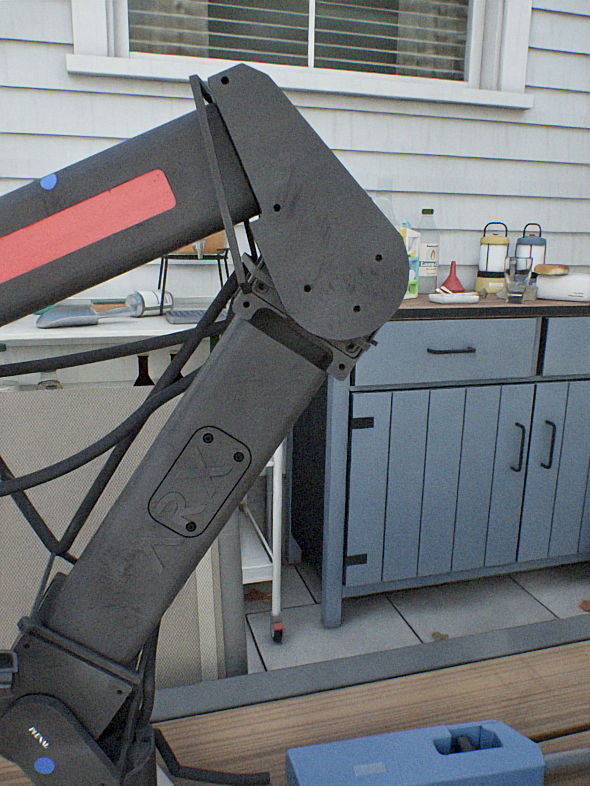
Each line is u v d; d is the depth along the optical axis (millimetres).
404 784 402
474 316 1703
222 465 302
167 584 315
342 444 1699
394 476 1745
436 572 1861
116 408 582
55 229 273
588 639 590
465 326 1698
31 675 316
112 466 359
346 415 1682
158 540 308
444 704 502
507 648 571
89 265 276
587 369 1842
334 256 267
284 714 489
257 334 289
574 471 1917
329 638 1782
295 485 2066
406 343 1661
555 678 533
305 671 537
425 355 1685
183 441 298
